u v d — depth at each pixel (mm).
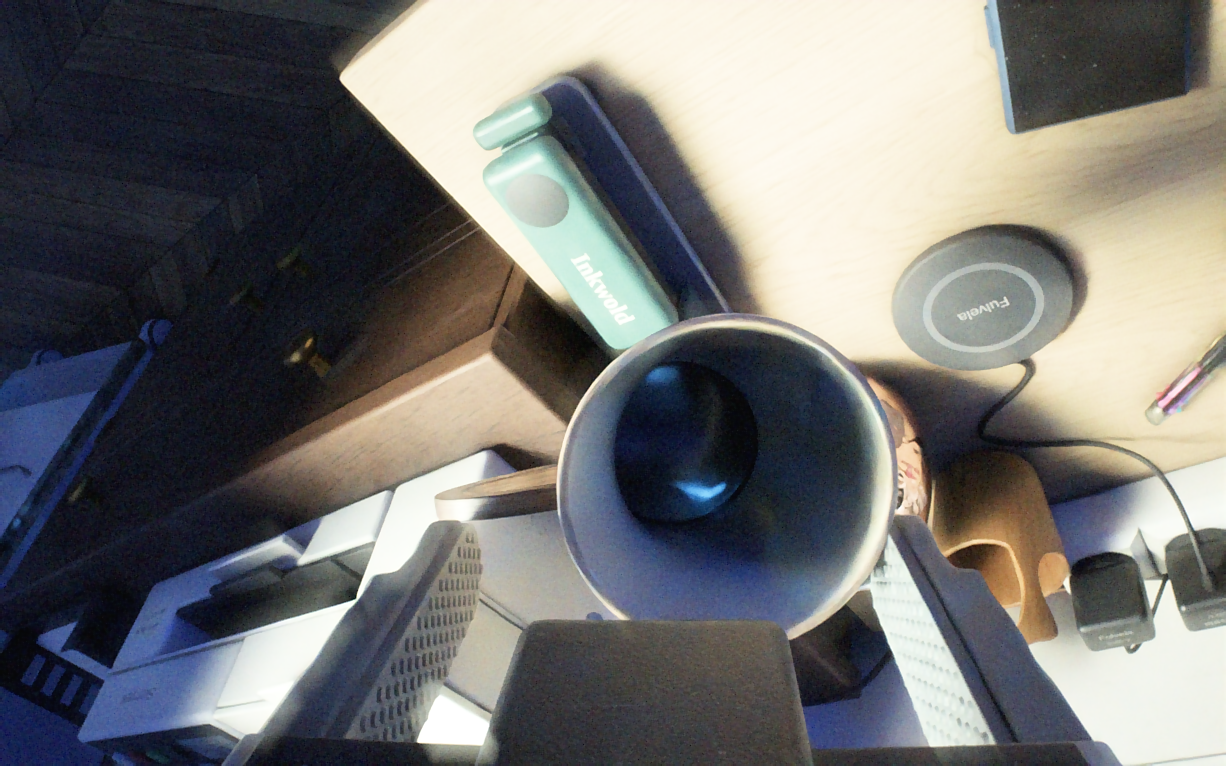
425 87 398
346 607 483
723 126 389
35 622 838
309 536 565
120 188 1478
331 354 648
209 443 719
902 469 427
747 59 363
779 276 447
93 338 1811
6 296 1756
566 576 505
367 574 490
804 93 370
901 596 185
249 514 609
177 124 1356
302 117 1312
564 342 512
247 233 1270
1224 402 454
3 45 1287
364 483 552
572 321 525
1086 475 517
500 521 477
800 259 436
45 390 1786
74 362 1694
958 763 104
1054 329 428
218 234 1524
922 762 105
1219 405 457
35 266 1669
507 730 82
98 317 1755
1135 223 385
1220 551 464
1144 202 376
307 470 553
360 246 775
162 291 1662
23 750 1305
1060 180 377
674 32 360
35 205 1542
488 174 369
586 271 397
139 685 605
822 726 701
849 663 665
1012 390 476
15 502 1403
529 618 470
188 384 909
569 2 357
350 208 899
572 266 396
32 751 1319
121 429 1009
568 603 499
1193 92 335
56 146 1427
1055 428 492
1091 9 310
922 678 166
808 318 464
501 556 468
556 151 358
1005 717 129
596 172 408
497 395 466
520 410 473
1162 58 318
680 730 81
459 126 411
